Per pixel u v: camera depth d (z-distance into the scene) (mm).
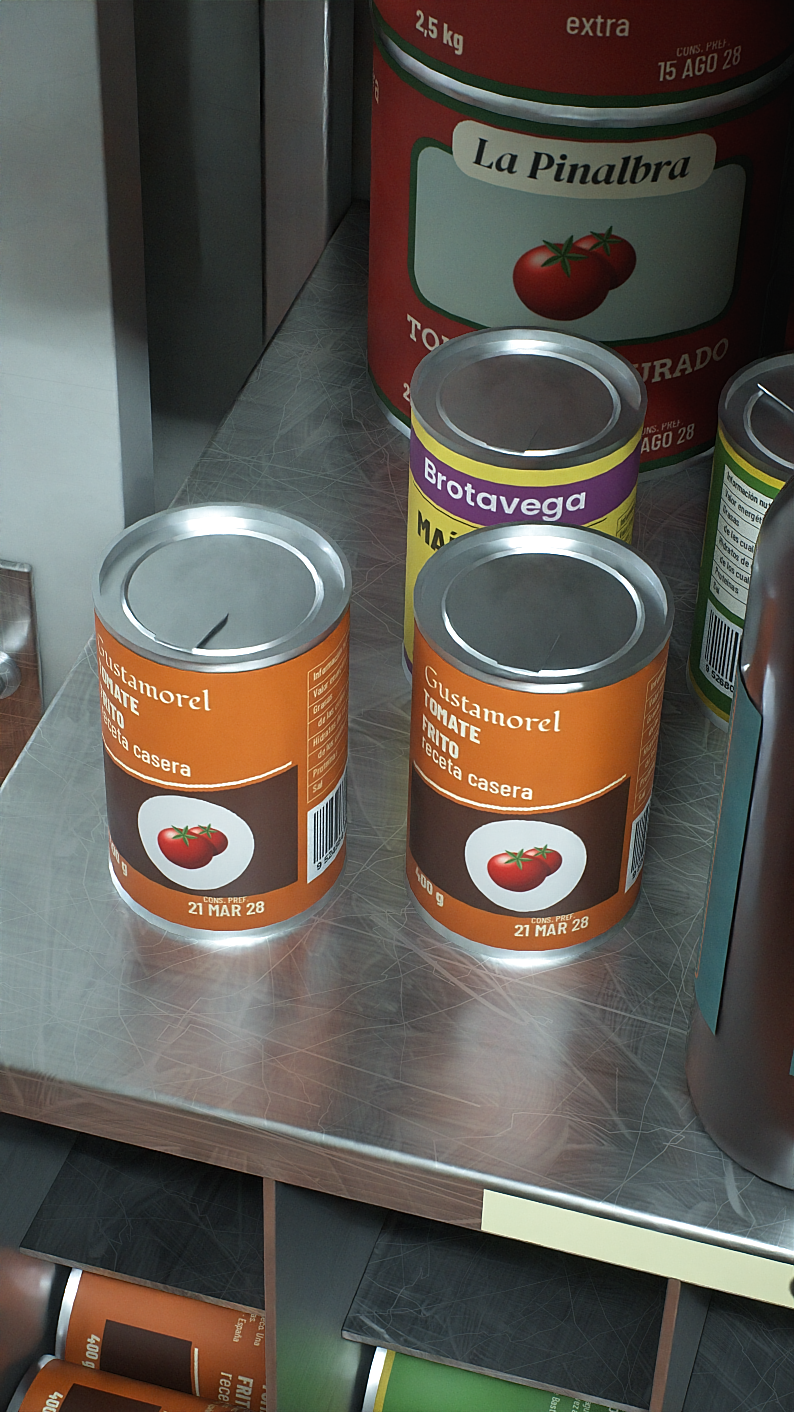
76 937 822
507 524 801
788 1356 958
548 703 752
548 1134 768
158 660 754
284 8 1071
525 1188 754
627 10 875
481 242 945
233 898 811
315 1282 894
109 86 997
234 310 1223
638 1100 779
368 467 1007
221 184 1182
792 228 1116
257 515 805
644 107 899
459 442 832
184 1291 970
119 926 826
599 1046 794
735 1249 744
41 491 1118
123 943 820
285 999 805
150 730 774
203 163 1178
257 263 1203
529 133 910
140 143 1181
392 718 901
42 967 812
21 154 1015
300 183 1120
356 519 983
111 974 811
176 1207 1001
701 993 742
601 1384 944
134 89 1027
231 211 1190
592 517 848
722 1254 746
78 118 999
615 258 938
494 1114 773
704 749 893
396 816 865
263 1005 803
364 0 1106
